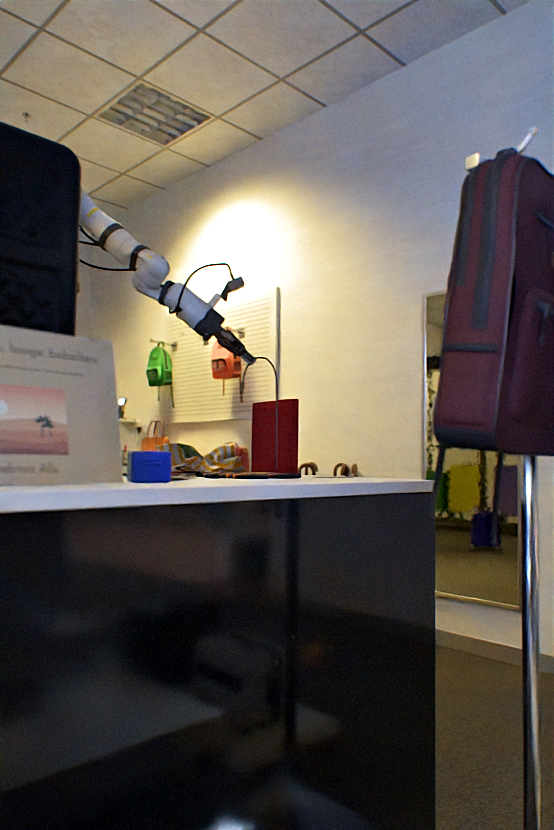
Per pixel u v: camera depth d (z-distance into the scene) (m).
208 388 4.689
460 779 1.875
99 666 0.909
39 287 1.177
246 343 4.408
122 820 0.927
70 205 1.222
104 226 1.550
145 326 5.412
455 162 3.330
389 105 3.662
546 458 2.905
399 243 3.559
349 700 1.298
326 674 1.251
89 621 0.900
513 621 2.975
